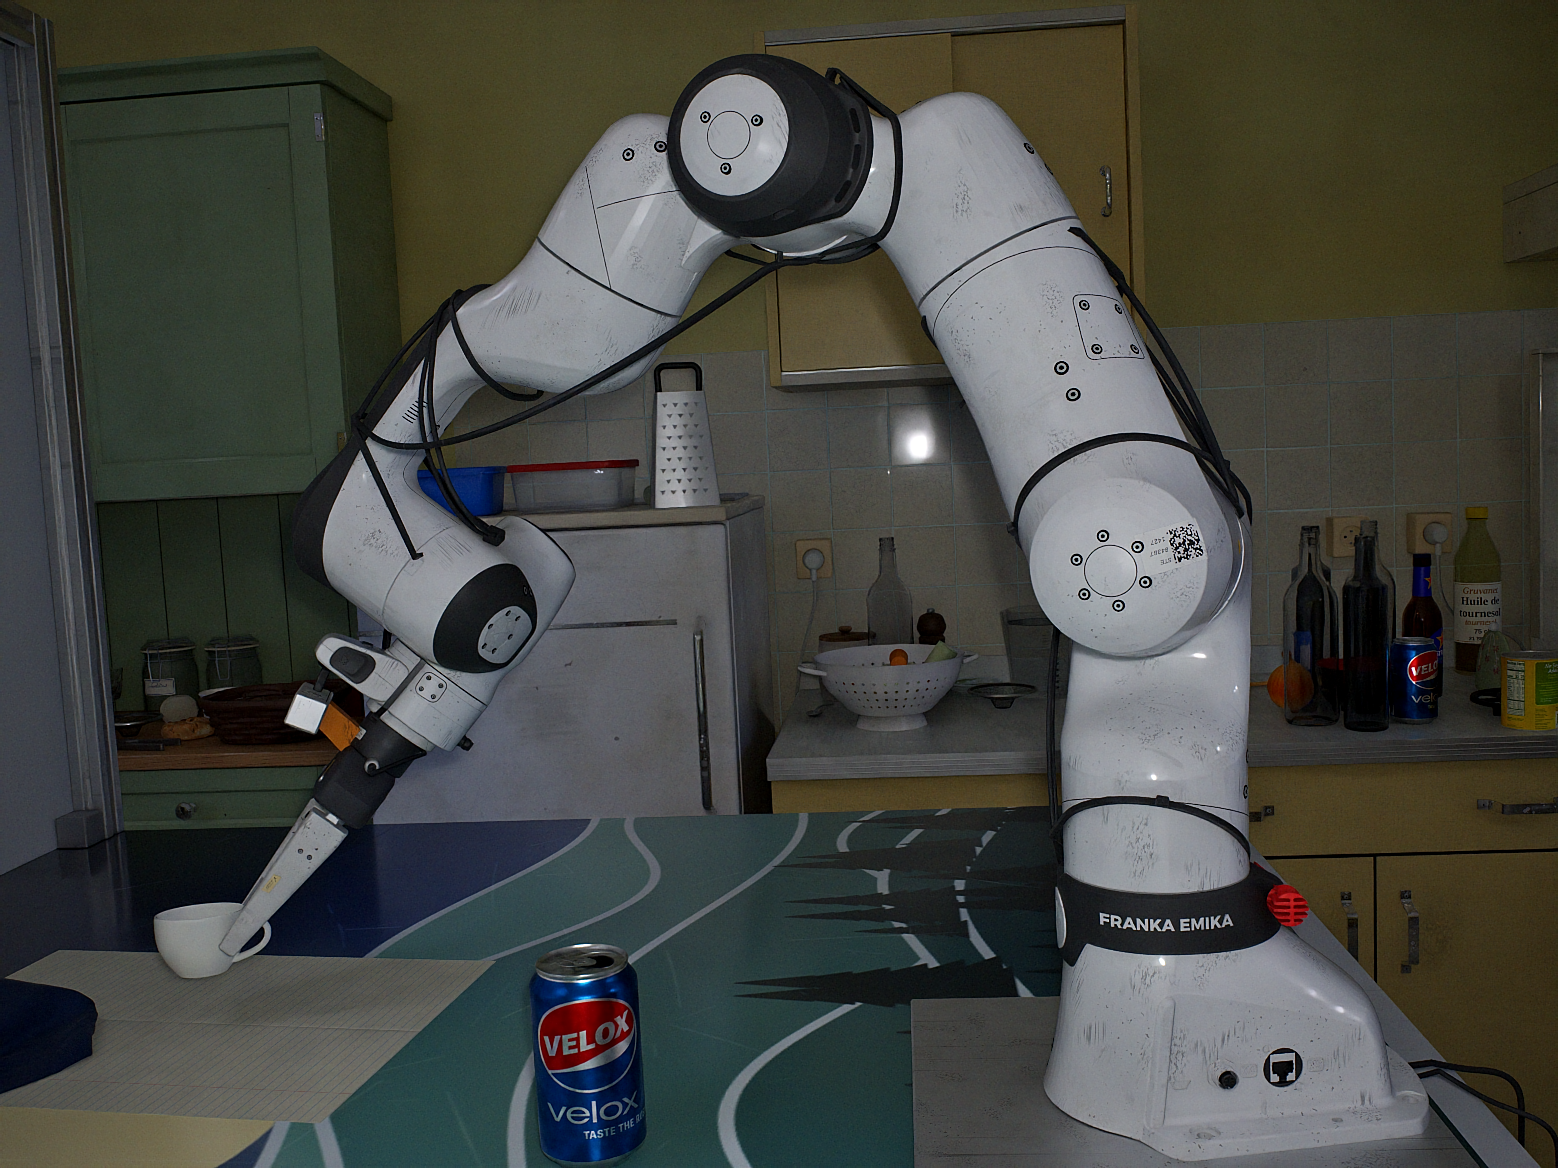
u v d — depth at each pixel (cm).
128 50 264.5
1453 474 250.7
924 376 229.6
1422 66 244.6
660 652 206.0
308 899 140.8
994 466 84.7
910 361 230.0
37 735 162.5
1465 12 243.1
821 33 225.9
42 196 161.9
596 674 207.1
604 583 205.7
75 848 165.0
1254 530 254.7
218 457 239.9
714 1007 108.1
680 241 92.2
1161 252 251.5
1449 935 200.9
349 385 238.9
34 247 163.0
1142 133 249.8
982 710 233.5
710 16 254.5
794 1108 90.7
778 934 124.0
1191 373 253.0
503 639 104.0
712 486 213.6
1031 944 118.4
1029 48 225.6
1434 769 198.9
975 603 260.3
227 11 262.2
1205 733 82.5
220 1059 102.4
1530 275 246.3
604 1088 82.7
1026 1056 94.0
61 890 147.9
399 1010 110.4
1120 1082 82.7
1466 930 200.6
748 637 226.9
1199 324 252.1
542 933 127.3
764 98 80.7
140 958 125.3
